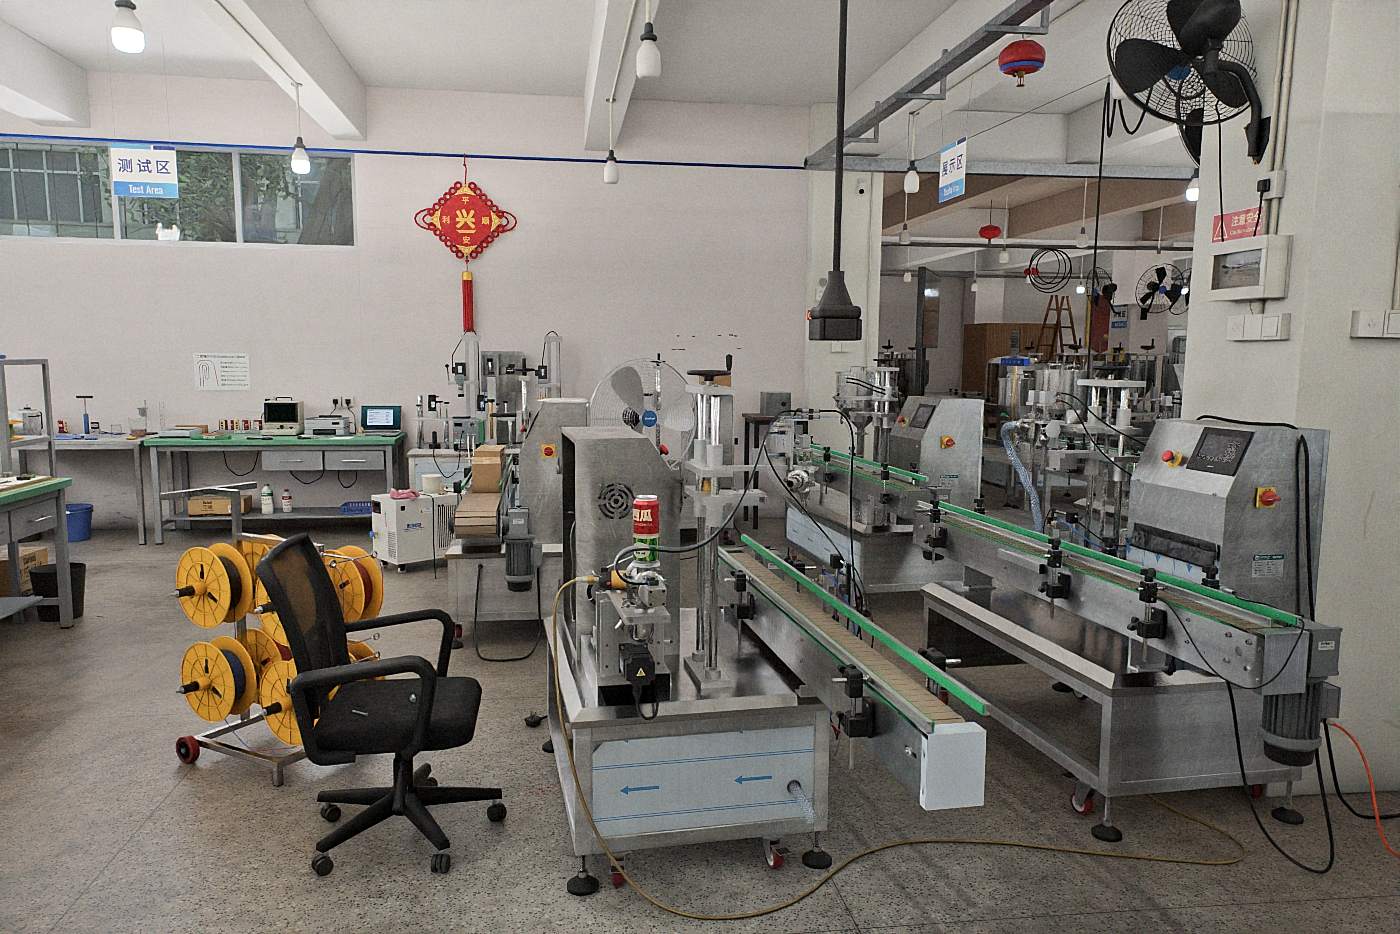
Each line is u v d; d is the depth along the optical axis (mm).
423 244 8326
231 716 4115
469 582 5029
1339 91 3175
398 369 8419
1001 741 3903
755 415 8553
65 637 5227
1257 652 2651
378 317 8346
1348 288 3262
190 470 8286
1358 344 3292
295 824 3189
